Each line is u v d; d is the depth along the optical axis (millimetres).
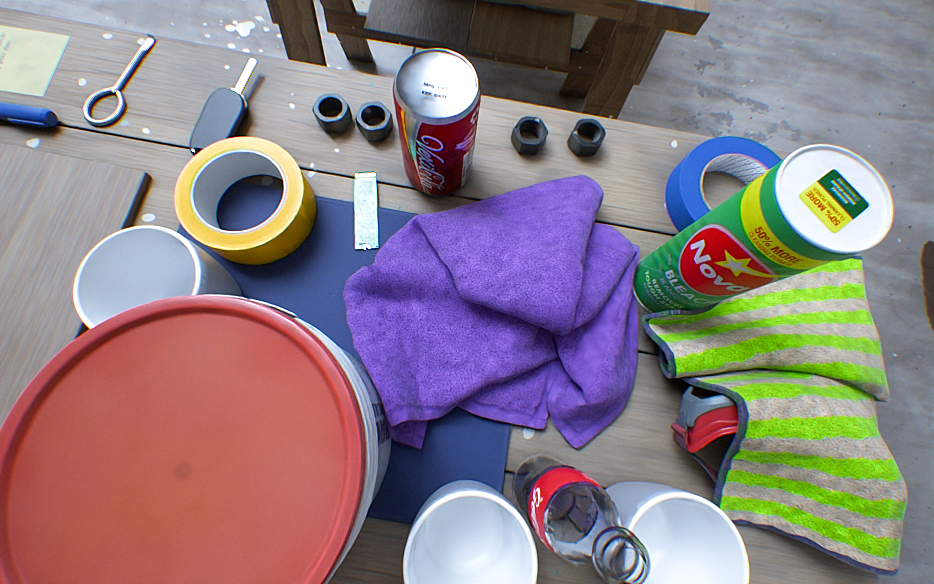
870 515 299
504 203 385
